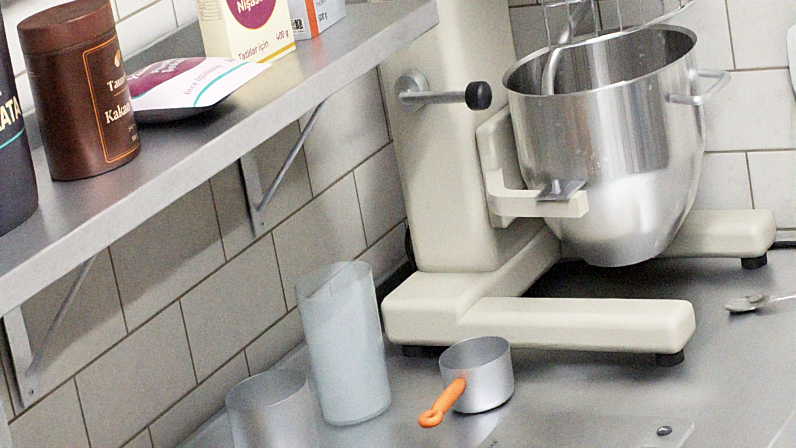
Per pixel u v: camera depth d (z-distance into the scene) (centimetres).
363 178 269.5
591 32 277.1
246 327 247.6
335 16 235.3
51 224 186.3
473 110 244.9
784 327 240.6
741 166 270.5
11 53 213.2
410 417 243.0
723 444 216.4
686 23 268.4
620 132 238.2
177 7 236.6
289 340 255.1
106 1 198.5
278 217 253.3
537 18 281.4
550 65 252.2
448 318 253.2
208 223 241.3
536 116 242.1
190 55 236.5
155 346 232.9
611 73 261.5
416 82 252.2
